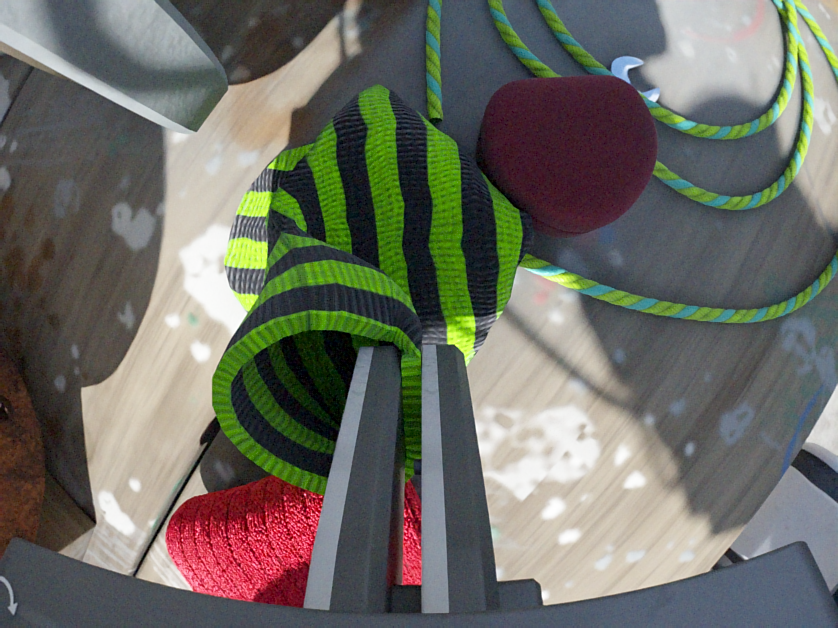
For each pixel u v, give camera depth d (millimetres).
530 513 150
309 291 82
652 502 148
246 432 83
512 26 137
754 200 131
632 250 142
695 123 130
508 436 149
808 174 134
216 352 152
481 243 112
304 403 113
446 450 61
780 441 143
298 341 124
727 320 136
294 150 137
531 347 146
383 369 82
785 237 137
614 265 143
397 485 66
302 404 111
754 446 144
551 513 150
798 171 135
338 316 79
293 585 116
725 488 146
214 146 147
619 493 148
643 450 147
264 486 130
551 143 102
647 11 133
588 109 101
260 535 116
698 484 146
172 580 162
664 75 136
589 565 151
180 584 162
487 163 117
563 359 146
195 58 61
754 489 145
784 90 127
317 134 145
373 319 85
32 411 134
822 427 872
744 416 143
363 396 74
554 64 139
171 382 154
